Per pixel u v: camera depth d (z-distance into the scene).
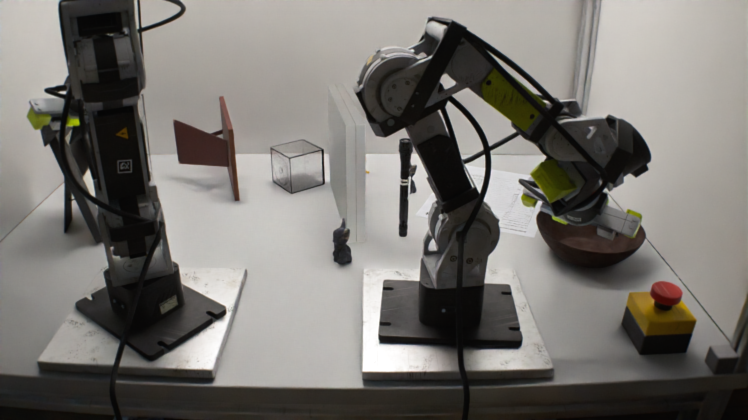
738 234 0.723
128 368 0.673
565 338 0.752
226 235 0.998
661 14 0.921
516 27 1.231
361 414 0.704
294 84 1.282
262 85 1.282
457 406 0.699
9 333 0.738
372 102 0.610
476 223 0.682
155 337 0.710
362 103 0.626
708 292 0.794
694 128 0.834
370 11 1.215
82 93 0.589
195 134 1.160
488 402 0.684
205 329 0.742
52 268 0.891
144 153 0.678
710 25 0.776
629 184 1.068
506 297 0.797
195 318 0.748
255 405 0.695
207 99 1.293
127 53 0.595
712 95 0.781
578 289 0.856
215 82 1.277
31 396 0.705
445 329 0.734
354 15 1.218
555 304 0.822
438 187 0.660
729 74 0.736
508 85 0.617
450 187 0.663
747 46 0.691
